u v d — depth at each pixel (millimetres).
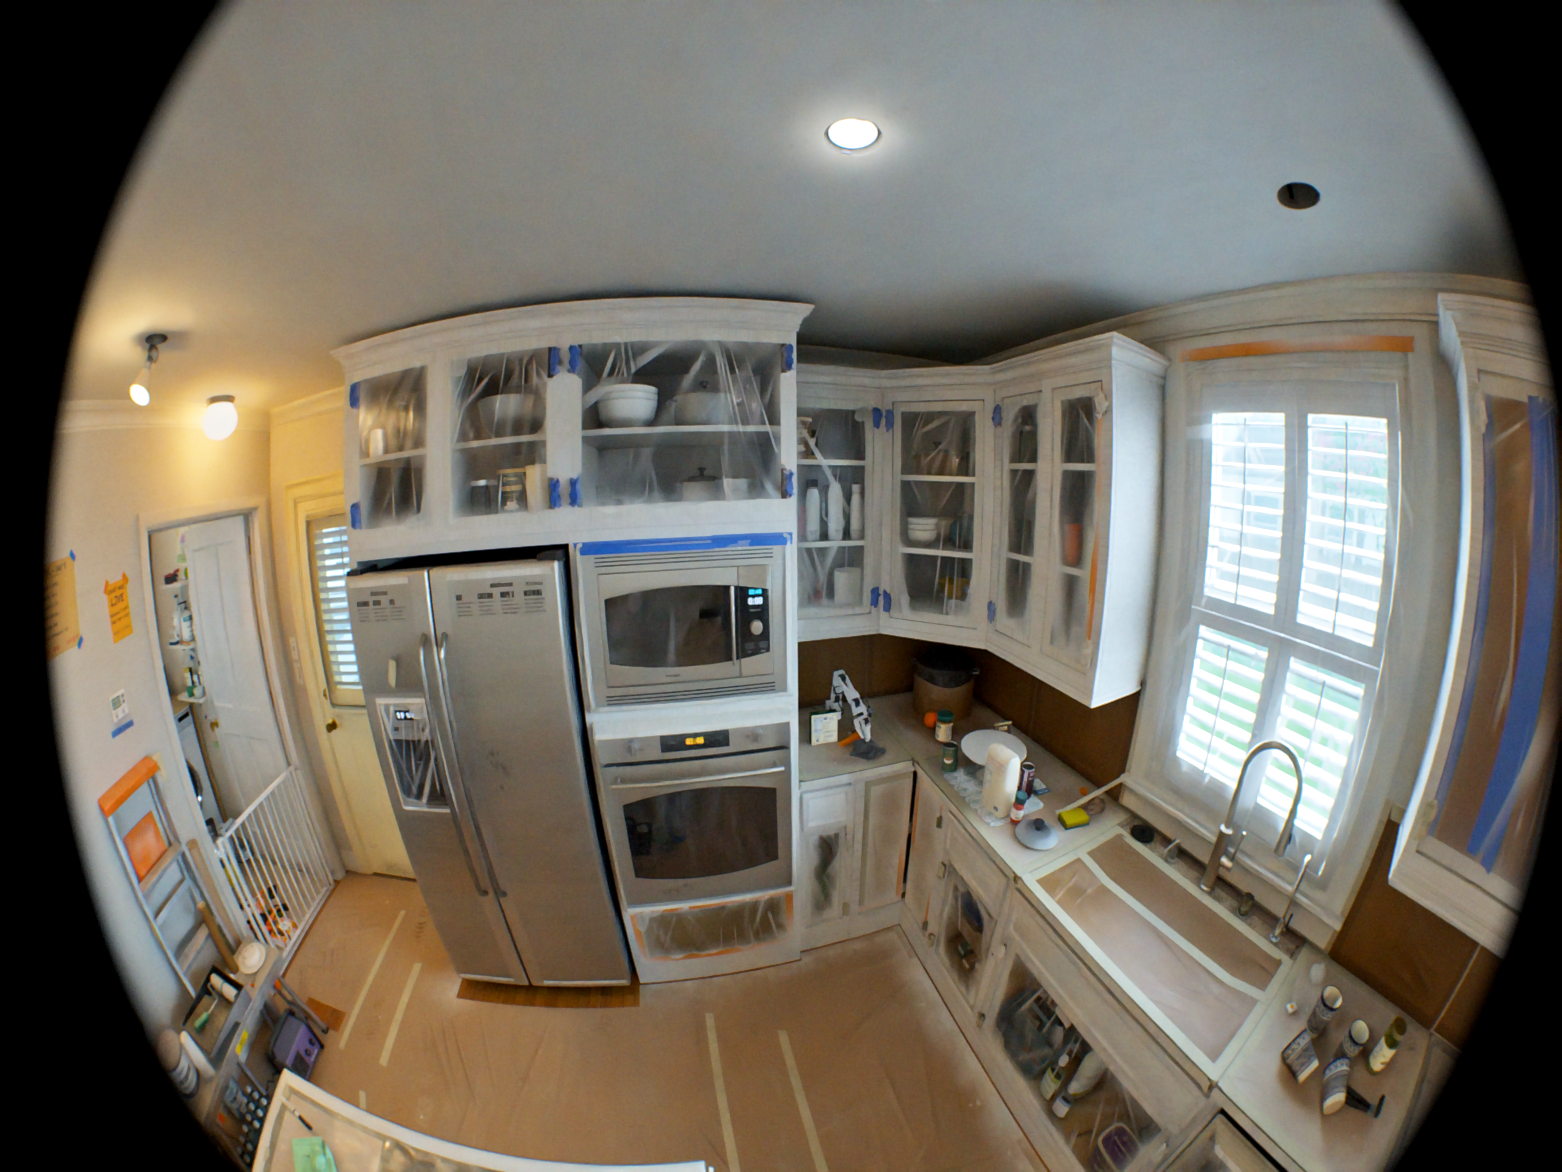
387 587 1180
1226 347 986
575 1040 1413
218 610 1192
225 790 1336
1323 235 440
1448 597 324
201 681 1180
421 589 1224
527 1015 1454
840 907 2067
